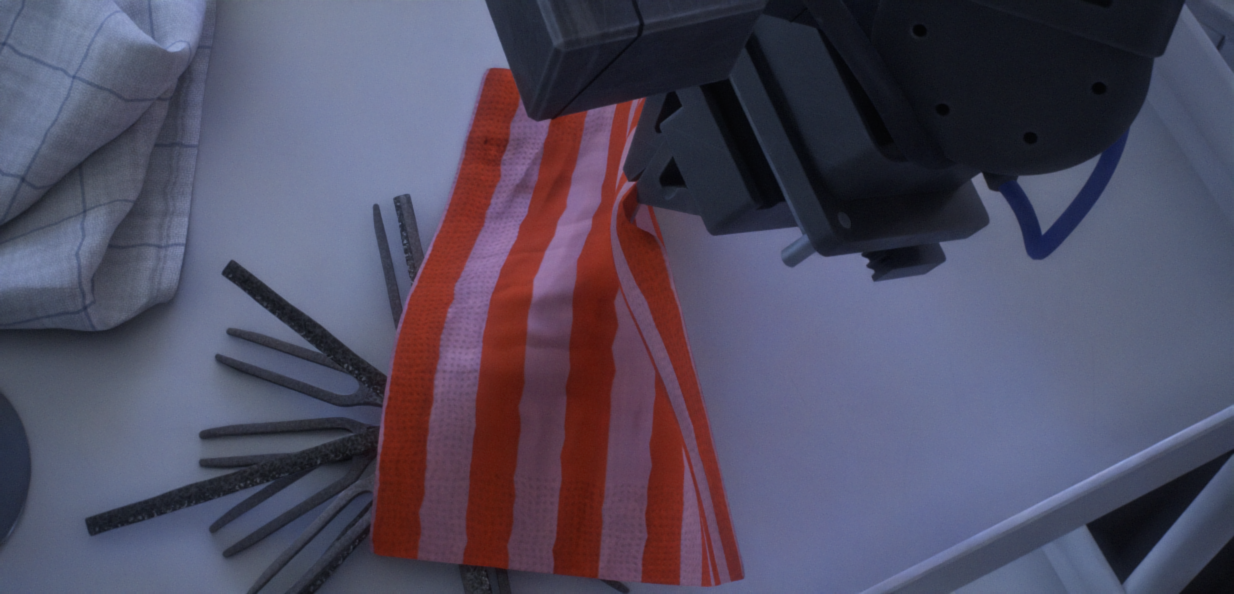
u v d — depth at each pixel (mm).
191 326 693
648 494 650
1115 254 713
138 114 702
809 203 506
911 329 699
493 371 658
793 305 702
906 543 669
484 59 736
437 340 666
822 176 507
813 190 505
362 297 699
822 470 679
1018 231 715
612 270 662
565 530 653
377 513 650
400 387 659
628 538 651
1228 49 1000
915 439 684
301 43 737
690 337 696
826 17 418
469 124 725
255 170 717
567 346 659
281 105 727
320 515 656
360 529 651
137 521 659
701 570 628
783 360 694
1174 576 914
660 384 600
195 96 726
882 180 510
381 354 691
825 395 689
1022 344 698
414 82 732
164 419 679
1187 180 725
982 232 715
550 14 412
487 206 707
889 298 704
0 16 717
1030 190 722
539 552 653
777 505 673
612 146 695
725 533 568
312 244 706
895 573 665
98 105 691
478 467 654
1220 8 983
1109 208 720
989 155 447
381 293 699
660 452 651
